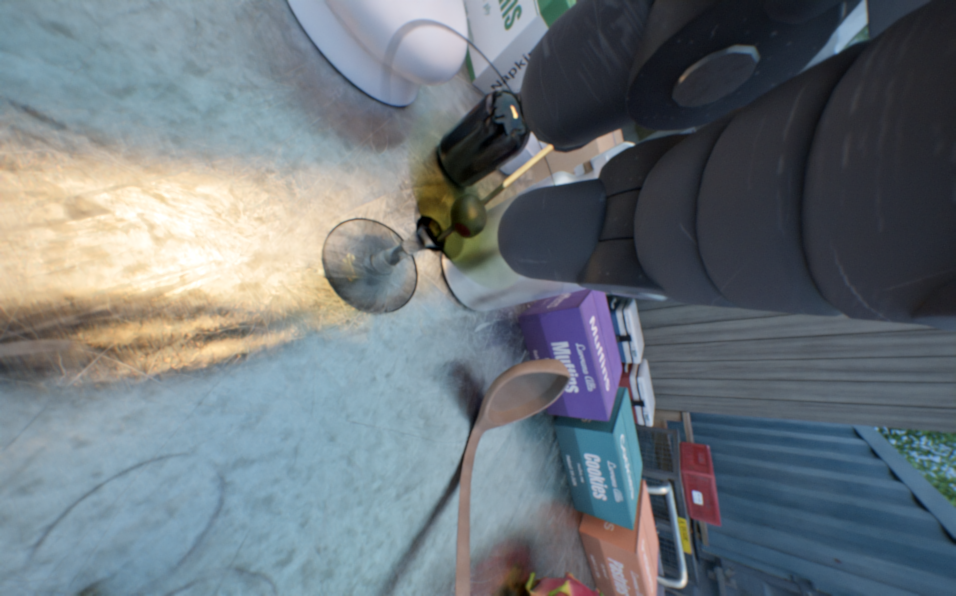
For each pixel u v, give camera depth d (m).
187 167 0.116
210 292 0.117
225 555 0.108
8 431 0.076
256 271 0.131
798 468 2.330
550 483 0.341
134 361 0.097
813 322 1.313
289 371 0.137
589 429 0.337
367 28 0.149
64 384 0.085
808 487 2.181
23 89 0.085
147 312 0.101
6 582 0.073
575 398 0.323
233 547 0.111
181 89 0.117
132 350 0.097
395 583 0.164
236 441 0.117
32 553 0.076
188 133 0.117
